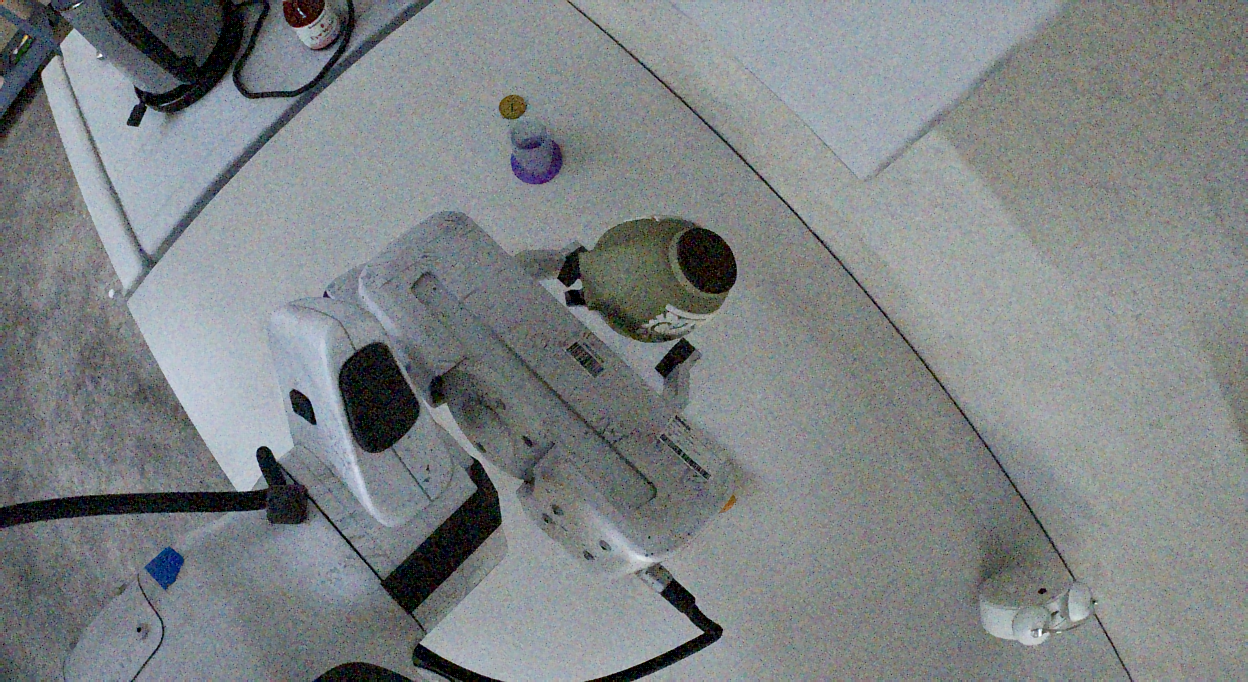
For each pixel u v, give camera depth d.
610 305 0.276
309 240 0.492
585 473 0.222
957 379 0.449
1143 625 0.371
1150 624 0.358
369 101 0.504
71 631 1.307
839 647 0.457
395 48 0.509
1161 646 0.354
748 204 0.492
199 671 0.119
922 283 0.401
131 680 0.109
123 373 1.386
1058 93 0.189
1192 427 0.220
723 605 0.462
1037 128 0.213
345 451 0.158
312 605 0.147
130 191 0.552
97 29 0.394
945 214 0.322
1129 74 0.150
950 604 0.459
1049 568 0.414
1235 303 0.158
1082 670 0.447
